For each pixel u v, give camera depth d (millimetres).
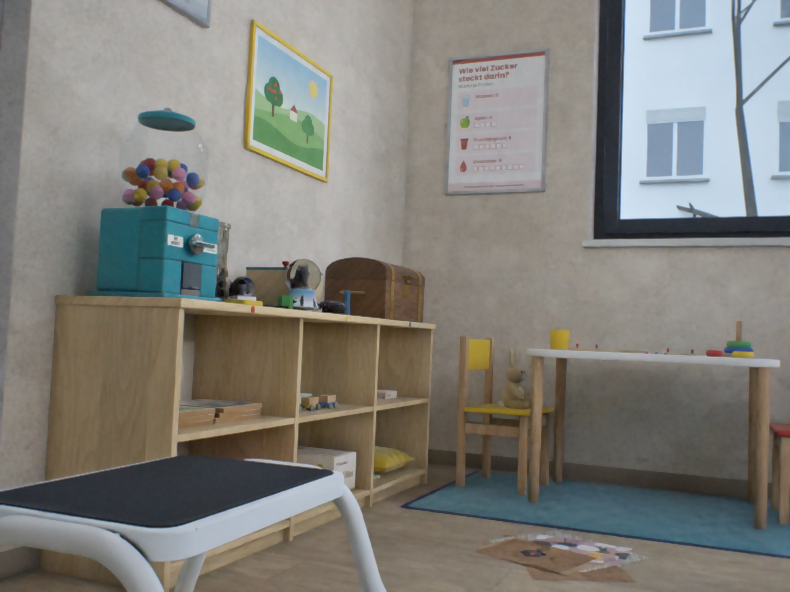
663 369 3089
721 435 2989
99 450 1654
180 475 914
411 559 1906
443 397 3441
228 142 2317
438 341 3468
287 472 965
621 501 2725
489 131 3431
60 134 1735
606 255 3206
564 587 1733
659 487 3053
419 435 2945
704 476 3000
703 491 2991
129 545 650
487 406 2939
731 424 2978
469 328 3416
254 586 1650
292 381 2046
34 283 1677
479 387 3380
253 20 2406
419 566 1849
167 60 2060
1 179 1655
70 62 1757
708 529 2344
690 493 2943
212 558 1747
